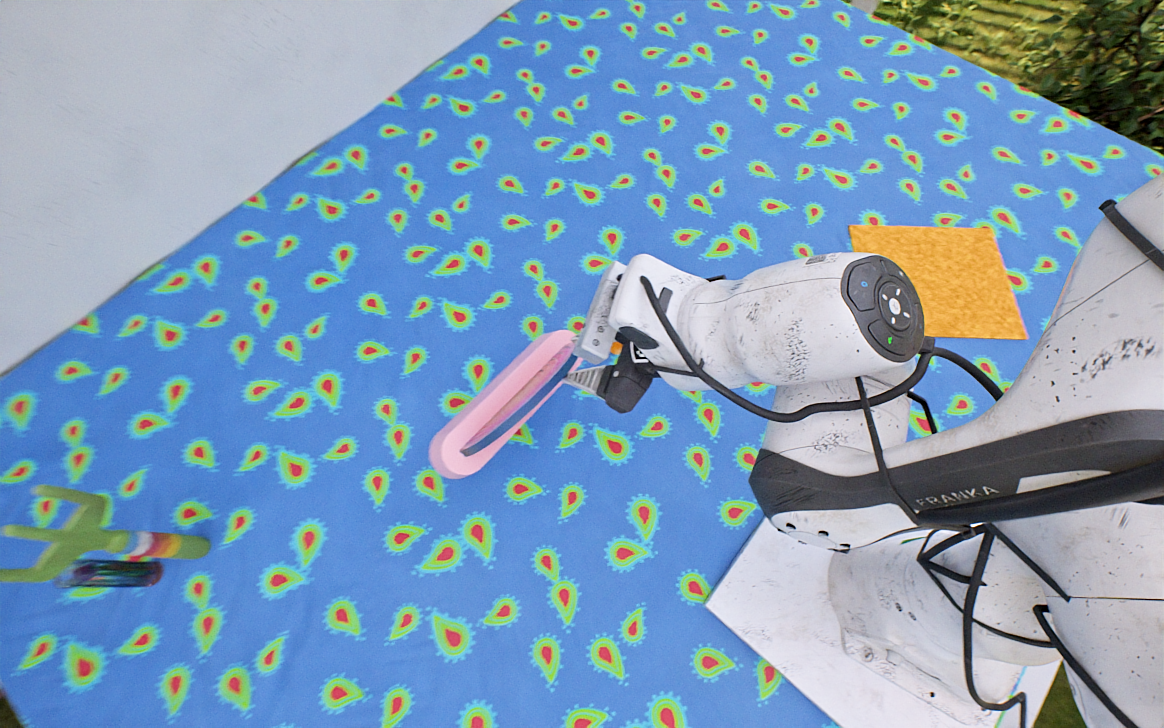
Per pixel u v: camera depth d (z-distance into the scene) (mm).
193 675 637
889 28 1087
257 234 891
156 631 656
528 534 700
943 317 820
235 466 737
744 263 865
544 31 1087
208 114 790
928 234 881
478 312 831
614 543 695
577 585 675
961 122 985
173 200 829
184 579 679
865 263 325
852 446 357
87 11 620
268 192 926
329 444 748
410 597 670
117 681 635
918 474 290
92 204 748
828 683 619
